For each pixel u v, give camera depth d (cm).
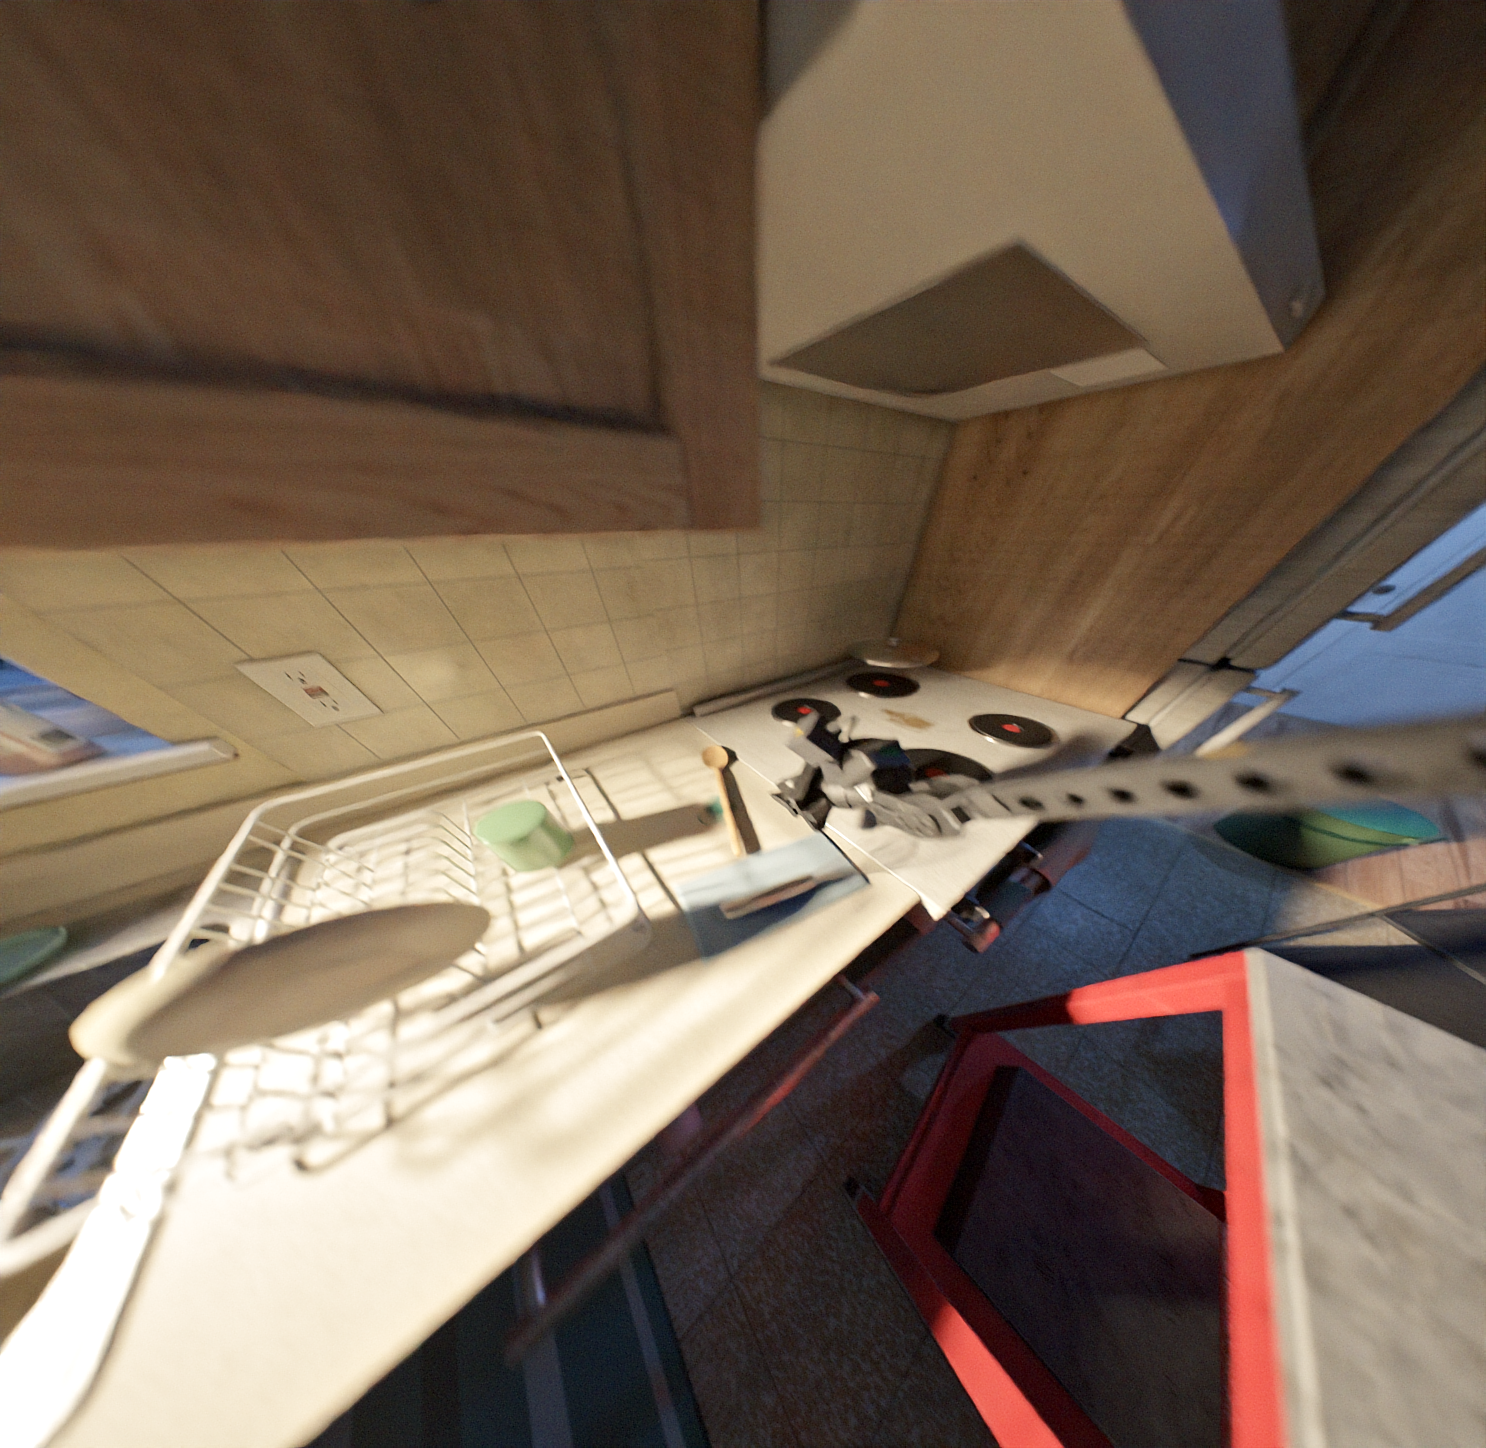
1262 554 53.9
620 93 15.4
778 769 62.6
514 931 38.4
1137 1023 89.8
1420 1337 17.3
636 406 22.2
